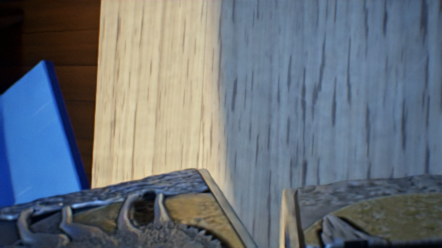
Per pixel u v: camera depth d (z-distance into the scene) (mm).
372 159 137
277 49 152
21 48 1450
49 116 506
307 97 147
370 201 78
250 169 157
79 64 1321
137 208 84
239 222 79
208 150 165
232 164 160
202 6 167
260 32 155
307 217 76
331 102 143
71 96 1336
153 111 178
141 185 91
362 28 139
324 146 144
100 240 75
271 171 153
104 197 88
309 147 146
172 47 174
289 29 150
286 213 80
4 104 545
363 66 138
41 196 511
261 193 155
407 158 132
